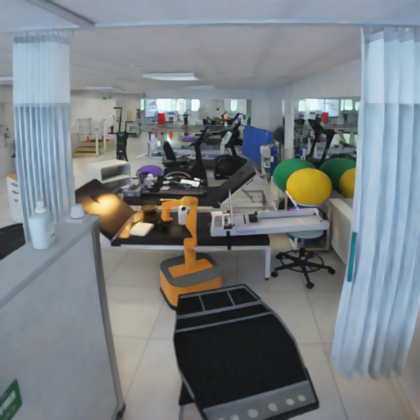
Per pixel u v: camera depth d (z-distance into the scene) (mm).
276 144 6306
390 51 1193
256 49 1950
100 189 3055
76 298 1001
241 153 9116
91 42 1660
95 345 1093
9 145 5832
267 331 1241
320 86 3406
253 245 2541
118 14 1120
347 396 1357
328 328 1918
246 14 1140
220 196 3667
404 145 1199
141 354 1681
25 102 1204
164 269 2342
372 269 1276
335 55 2176
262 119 8573
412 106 1156
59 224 1106
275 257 2976
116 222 2767
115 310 2111
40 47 1181
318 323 1976
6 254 2537
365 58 1268
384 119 1232
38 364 747
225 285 2488
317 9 1063
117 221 2793
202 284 2177
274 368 1025
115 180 4686
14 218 3752
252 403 868
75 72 3427
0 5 945
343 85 2620
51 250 898
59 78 1231
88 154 8369
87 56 2192
